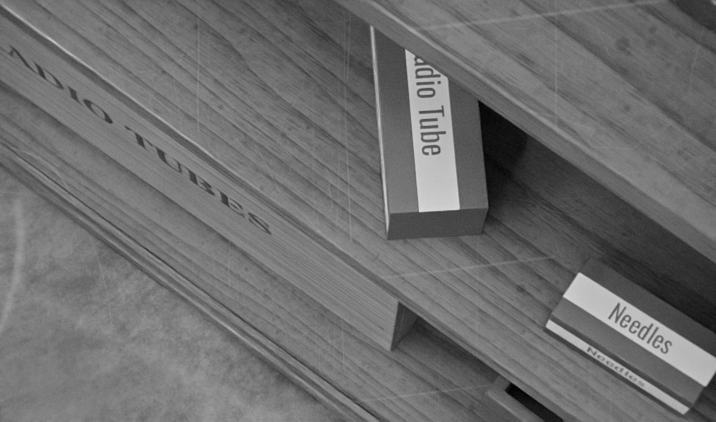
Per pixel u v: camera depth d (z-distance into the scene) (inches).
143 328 50.60
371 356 46.07
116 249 47.51
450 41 22.55
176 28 35.57
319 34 35.57
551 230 34.48
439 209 32.71
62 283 50.94
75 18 35.61
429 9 22.67
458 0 22.71
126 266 51.11
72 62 35.69
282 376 50.25
